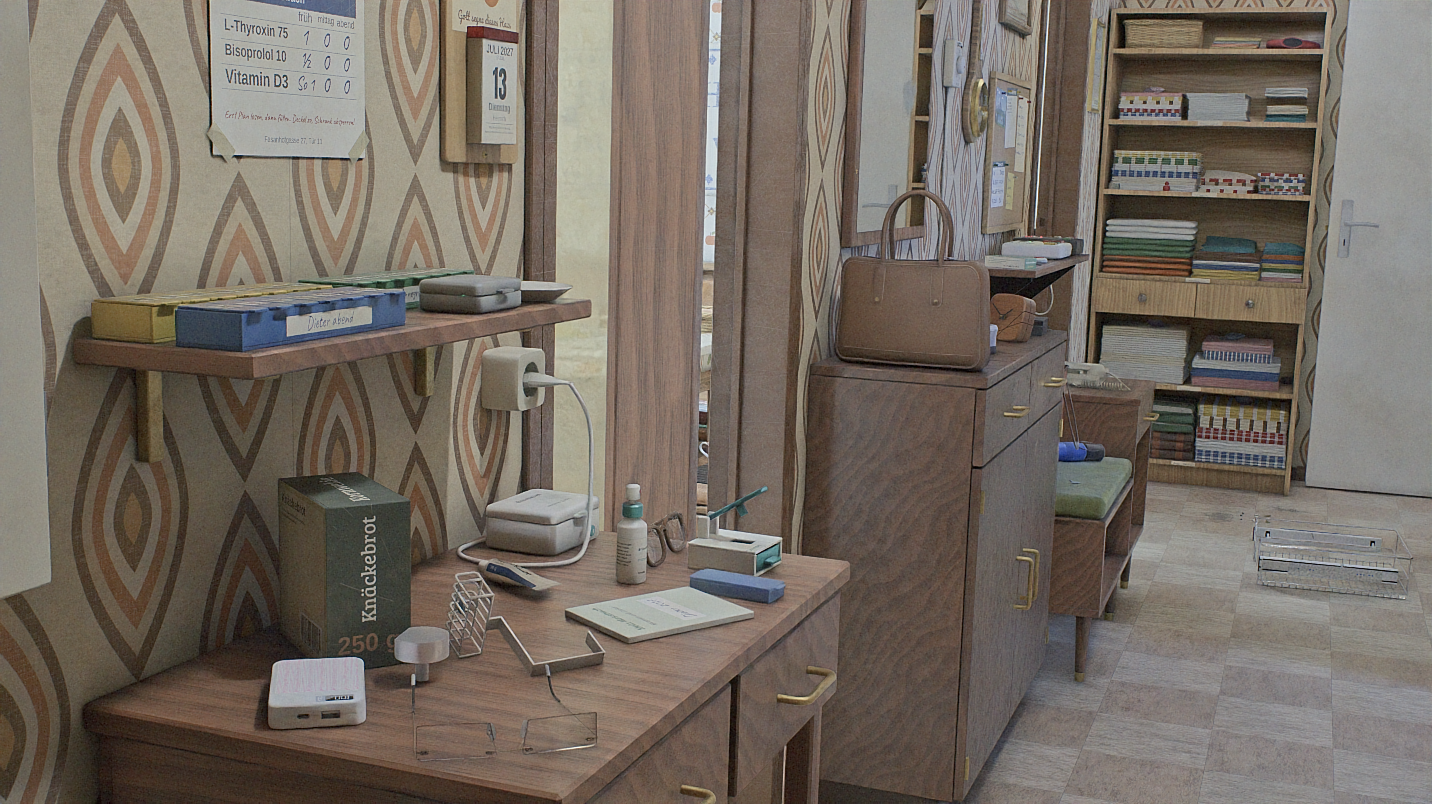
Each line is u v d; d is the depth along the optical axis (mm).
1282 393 5923
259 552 1319
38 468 883
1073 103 5491
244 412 1284
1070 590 3656
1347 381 6034
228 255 1248
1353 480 6078
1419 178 5848
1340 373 6038
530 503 1629
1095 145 5942
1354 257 5962
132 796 1135
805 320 2698
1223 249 5944
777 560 1560
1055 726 3404
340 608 1208
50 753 1112
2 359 851
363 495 1237
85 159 1095
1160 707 3546
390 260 1468
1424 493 5999
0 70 833
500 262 1667
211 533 1258
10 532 867
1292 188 5858
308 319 1121
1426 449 5974
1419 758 3278
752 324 2607
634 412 2660
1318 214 6119
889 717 2776
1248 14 5854
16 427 865
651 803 1152
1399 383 5973
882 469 2716
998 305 3222
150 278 1167
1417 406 5963
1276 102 6112
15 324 858
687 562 1587
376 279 1341
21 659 1079
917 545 2712
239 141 1246
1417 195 5859
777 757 2729
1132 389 4287
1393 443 6010
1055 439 3431
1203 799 3028
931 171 3476
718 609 1401
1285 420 5974
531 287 1533
